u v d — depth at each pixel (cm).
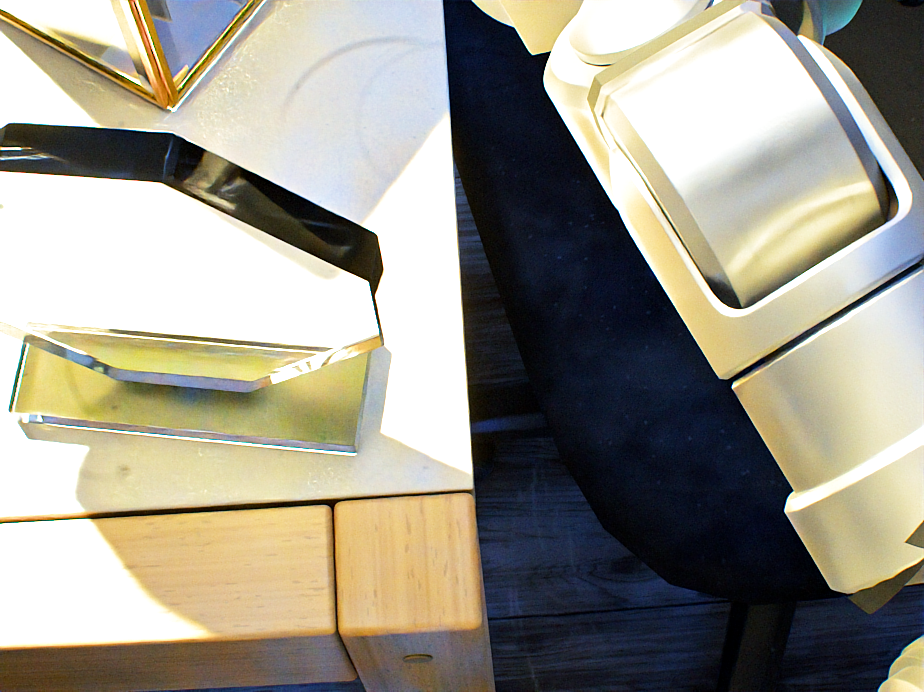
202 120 59.1
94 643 51.7
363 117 58.9
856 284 33.0
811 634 126.4
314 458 53.9
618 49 37.8
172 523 53.2
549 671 126.2
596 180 86.7
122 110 59.5
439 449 53.9
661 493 80.5
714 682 125.3
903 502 32.7
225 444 54.2
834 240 34.7
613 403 82.2
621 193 35.7
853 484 33.2
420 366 55.0
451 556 52.4
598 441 82.2
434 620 51.6
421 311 55.8
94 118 59.4
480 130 89.4
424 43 60.1
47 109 59.6
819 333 33.3
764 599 81.1
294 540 52.8
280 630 51.7
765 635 115.5
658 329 83.2
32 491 53.8
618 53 37.8
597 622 127.5
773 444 35.3
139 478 53.8
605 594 128.4
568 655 126.6
